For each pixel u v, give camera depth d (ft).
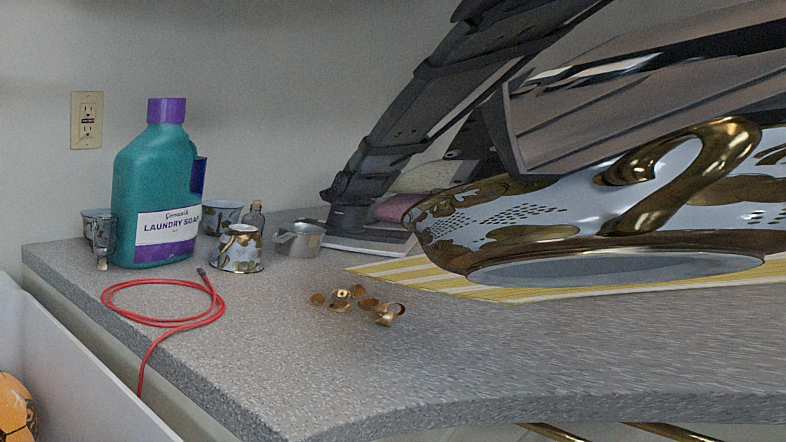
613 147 1.055
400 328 1.603
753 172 1.026
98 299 1.942
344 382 1.292
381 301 1.828
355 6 3.008
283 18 2.845
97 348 2.032
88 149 2.746
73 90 2.549
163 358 1.544
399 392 1.250
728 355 1.527
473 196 1.120
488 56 2.038
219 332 1.622
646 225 0.997
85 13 2.380
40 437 2.500
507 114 1.144
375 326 1.620
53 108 2.554
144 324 1.701
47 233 2.897
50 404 2.272
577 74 1.190
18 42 2.325
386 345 1.490
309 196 3.671
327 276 2.121
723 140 0.967
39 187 2.735
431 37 3.346
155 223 2.175
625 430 1.812
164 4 2.516
